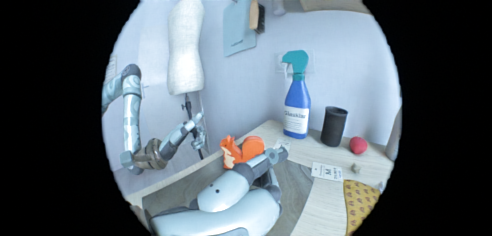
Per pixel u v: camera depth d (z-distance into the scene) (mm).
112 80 76
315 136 302
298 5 251
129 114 109
